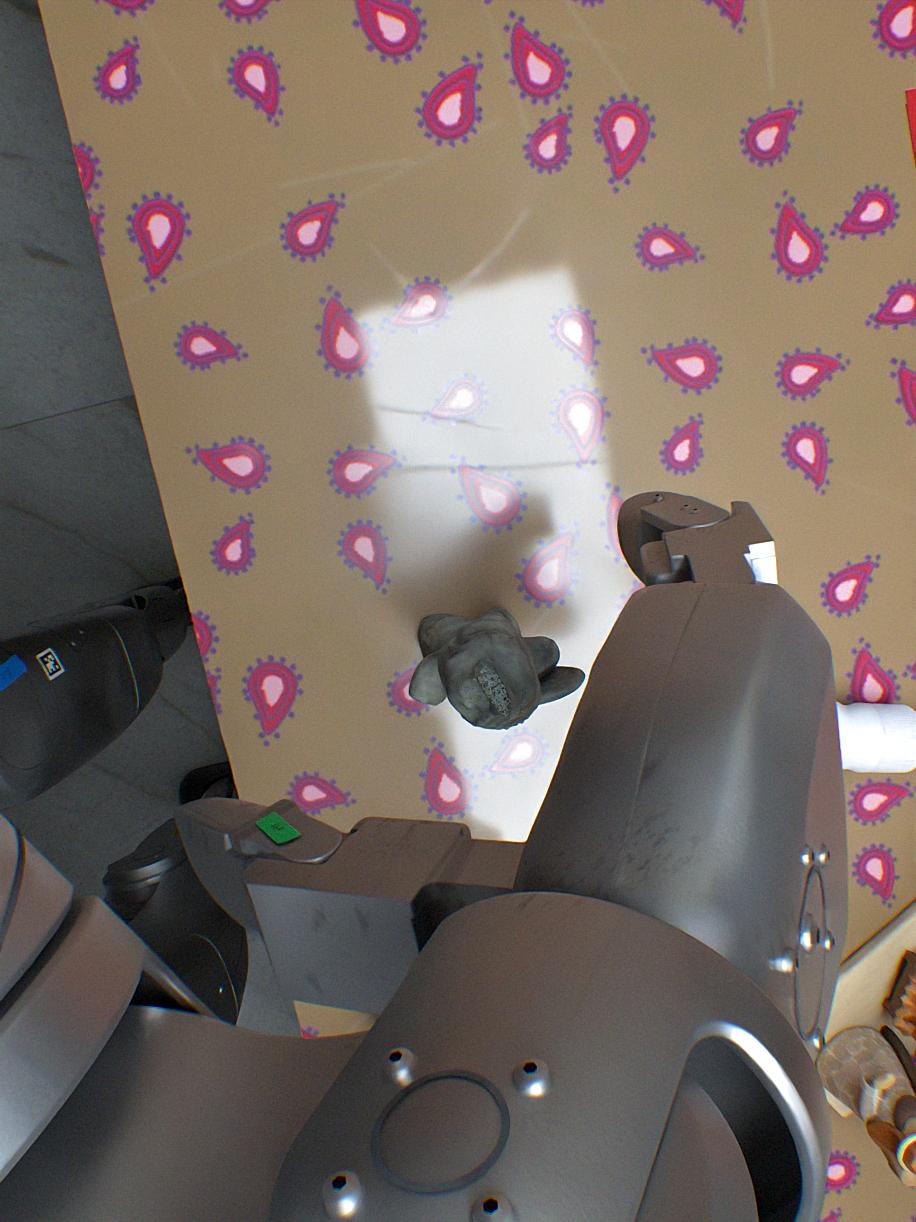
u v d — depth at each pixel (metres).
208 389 0.377
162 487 0.381
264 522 0.385
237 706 0.393
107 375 1.146
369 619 0.392
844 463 0.396
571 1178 0.086
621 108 0.373
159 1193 0.097
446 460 0.386
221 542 0.385
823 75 0.376
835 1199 0.438
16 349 1.136
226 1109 0.107
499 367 0.383
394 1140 0.091
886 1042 0.408
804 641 0.164
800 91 0.376
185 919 0.696
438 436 0.385
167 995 0.128
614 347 0.385
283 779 0.398
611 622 0.398
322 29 0.363
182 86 0.363
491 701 0.274
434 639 0.346
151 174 0.366
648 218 0.379
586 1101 0.093
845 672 0.407
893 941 0.416
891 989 0.418
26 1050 0.091
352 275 0.375
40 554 1.167
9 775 0.503
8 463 1.151
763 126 0.377
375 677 0.395
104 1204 0.094
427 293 0.378
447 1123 0.091
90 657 0.590
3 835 0.108
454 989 0.109
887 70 0.377
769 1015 0.111
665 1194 0.088
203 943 0.661
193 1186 0.098
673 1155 0.092
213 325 0.374
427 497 0.388
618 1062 0.098
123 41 0.359
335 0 0.362
